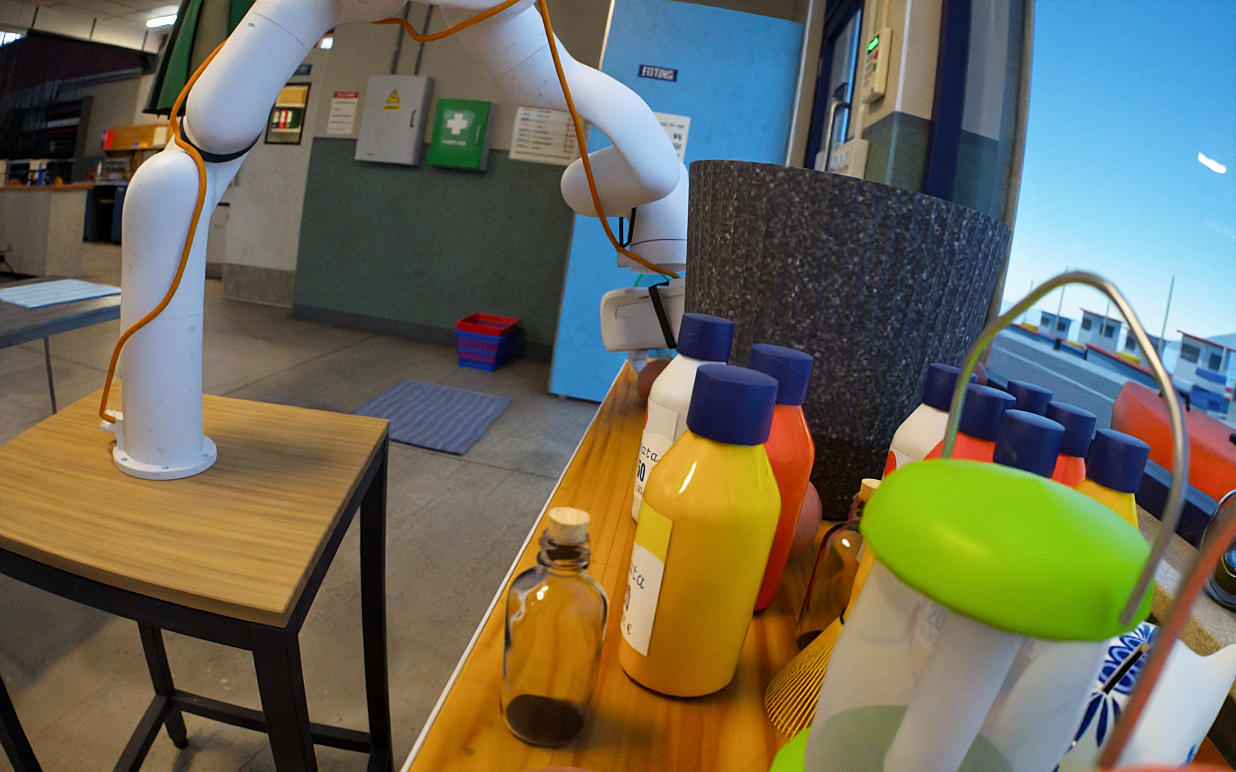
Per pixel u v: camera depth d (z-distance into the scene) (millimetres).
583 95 660
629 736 277
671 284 792
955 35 1226
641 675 309
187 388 573
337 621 1460
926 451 432
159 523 481
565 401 3673
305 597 491
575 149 4197
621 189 721
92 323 1087
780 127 3328
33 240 4311
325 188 4364
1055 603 122
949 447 203
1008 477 161
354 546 1817
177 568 430
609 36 3282
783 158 3362
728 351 473
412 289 4477
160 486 541
